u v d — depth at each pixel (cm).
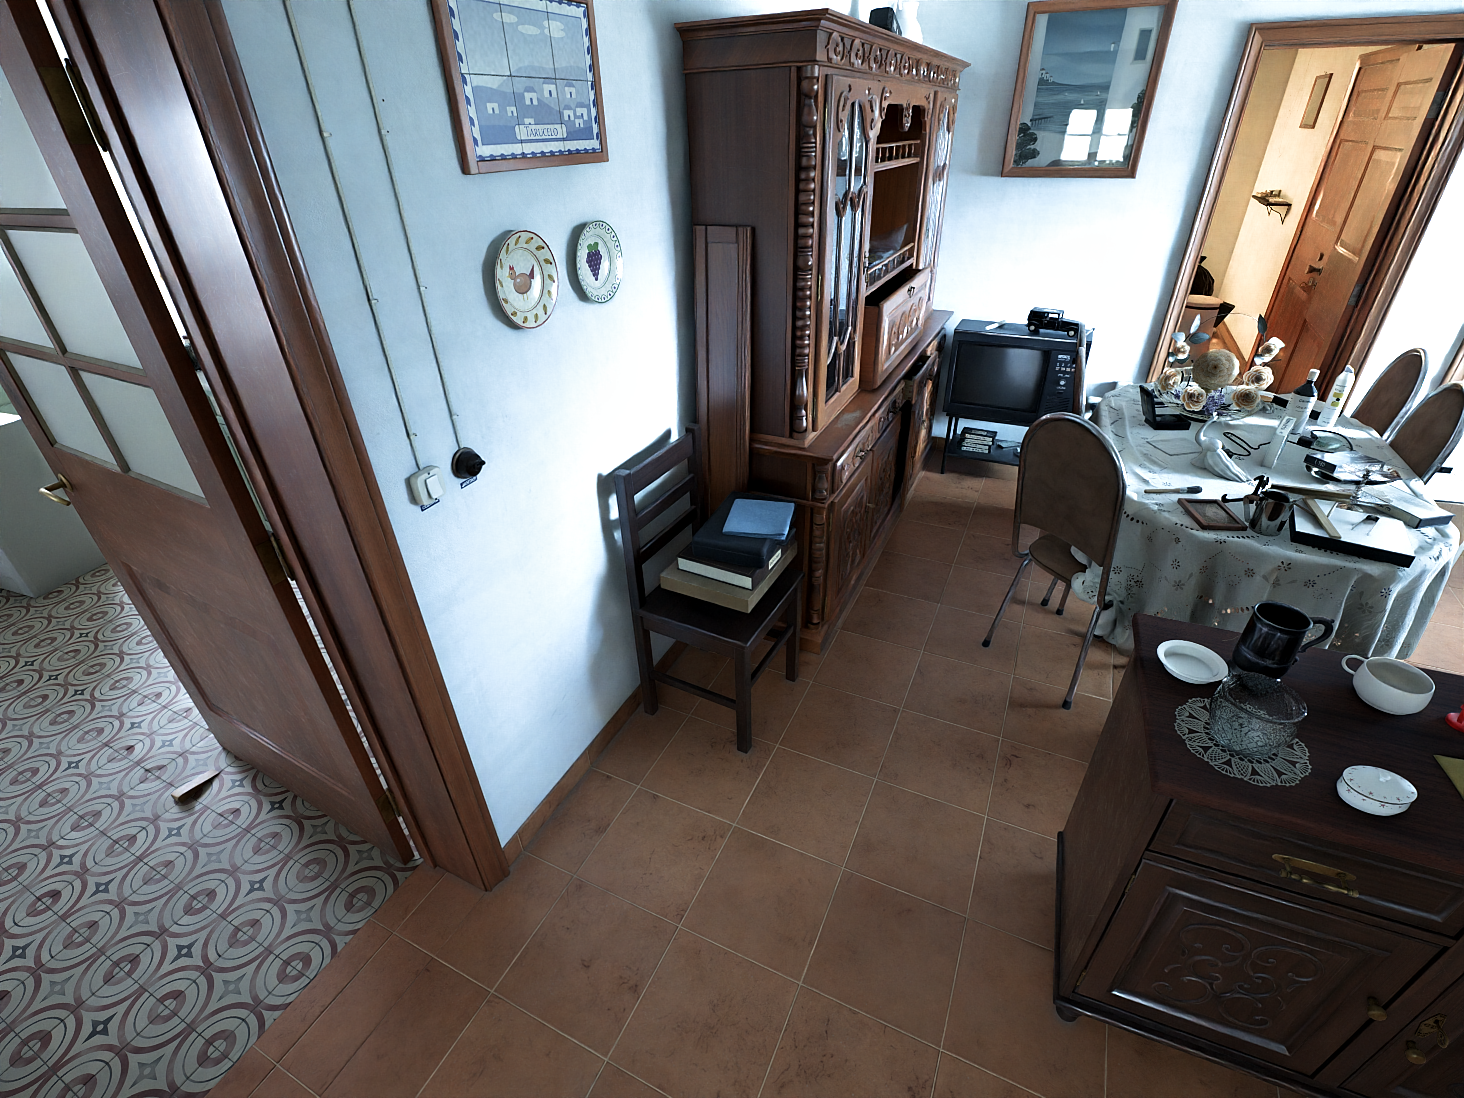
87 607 301.8
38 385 152.6
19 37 89.2
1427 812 99.4
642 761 220.0
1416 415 225.2
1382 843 95.9
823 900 178.7
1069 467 200.6
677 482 233.2
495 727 172.1
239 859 192.9
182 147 91.8
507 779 181.3
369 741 166.4
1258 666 119.3
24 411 162.3
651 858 190.5
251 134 92.7
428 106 118.4
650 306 195.2
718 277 204.4
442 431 136.9
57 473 172.8
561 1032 153.8
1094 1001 142.9
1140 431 248.2
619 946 169.9
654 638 242.5
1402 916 103.6
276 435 116.9
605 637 211.8
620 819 201.6
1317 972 115.2
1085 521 203.7
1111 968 135.6
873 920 173.8
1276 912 112.7
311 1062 149.4
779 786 210.2
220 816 205.6
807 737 226.7
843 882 182.8
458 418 140.0
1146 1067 144.2
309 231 104.7
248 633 160.7
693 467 222.9
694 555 203.9
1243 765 107.9
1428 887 99.2
